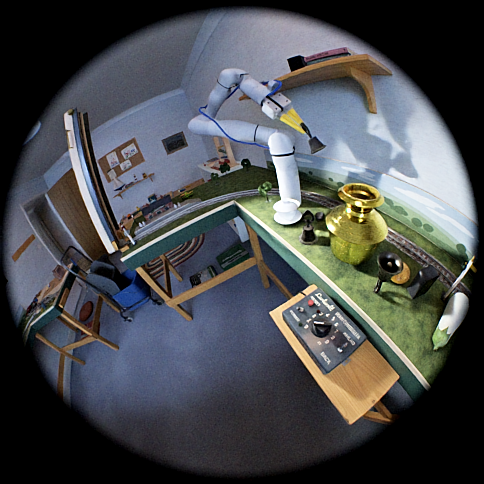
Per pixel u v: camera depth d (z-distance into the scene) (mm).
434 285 233
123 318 1413
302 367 840
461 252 192
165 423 635
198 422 653
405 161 334
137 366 1046
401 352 185
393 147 351
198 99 1746
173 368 1016
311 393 683
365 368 245
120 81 861
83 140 504
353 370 256
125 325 1436
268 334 1098
